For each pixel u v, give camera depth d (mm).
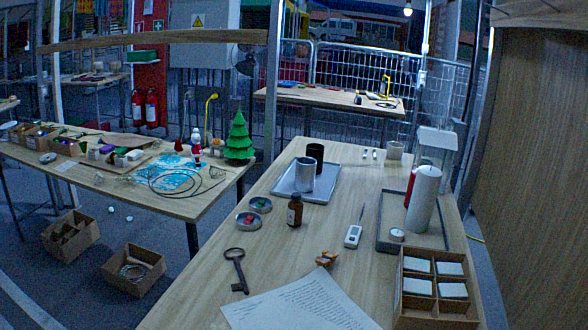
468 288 540
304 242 724
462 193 1058
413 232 741
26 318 1113
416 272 600
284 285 595
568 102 452
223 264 635
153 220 2182
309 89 2911
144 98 3585
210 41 1299
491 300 1582
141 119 3554
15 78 3970
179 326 473
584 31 317
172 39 1337
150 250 1882
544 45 548
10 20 7990
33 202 2121
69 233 1753
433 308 520
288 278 614
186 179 1187
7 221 1801
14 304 1157
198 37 1305
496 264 705
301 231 762
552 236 461
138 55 3155
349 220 817
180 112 3405
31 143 1309
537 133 593
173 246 1952
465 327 448
